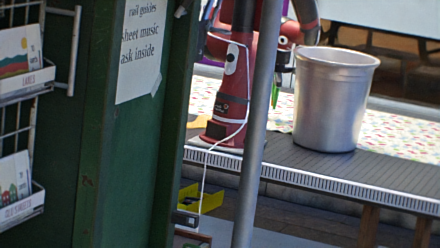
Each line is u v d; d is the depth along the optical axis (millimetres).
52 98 1860
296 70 4008
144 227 2188
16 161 1800
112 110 1852
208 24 2169
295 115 4029
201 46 2176
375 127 4484
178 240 2357
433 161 4048
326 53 4150
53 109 1863
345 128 3960
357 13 6357
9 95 1704
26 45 1749
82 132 1848
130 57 1967
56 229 1904
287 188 6430
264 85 2282
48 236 1912
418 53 8489
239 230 2358
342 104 3921
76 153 1862
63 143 1868
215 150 3834
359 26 9587
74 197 1879
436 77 7522
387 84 7032
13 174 1792
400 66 7781
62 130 1864
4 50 1690
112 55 1810
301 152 3949
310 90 3937
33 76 1736
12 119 1897
